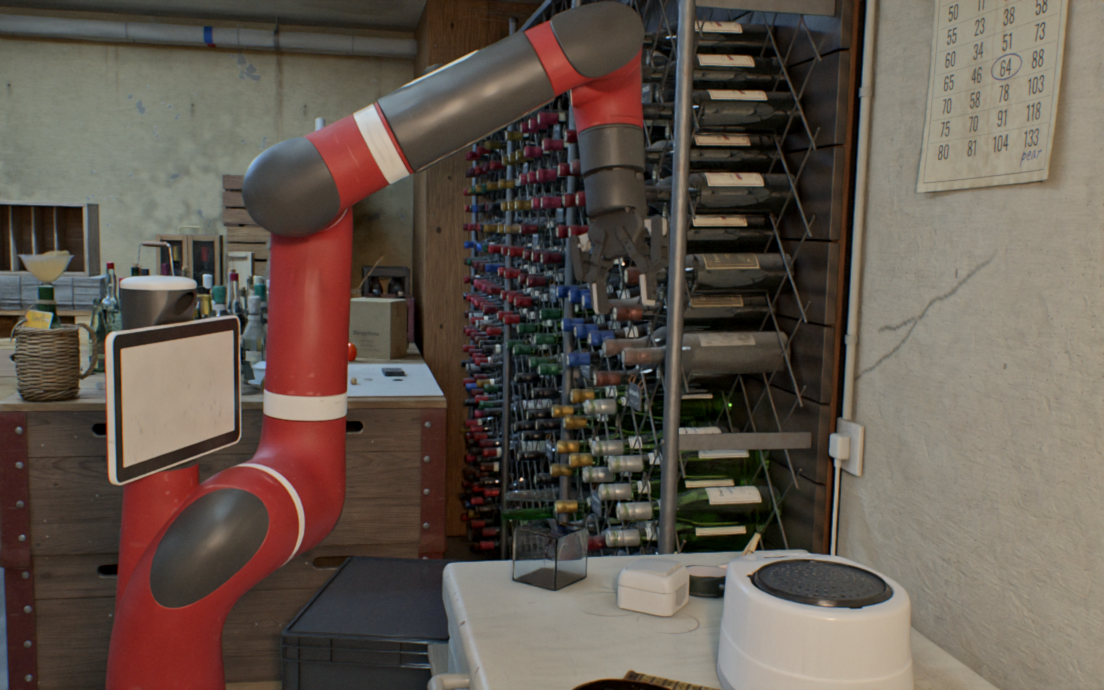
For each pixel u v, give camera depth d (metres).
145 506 1.222
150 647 1.199
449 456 4.666
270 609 3.092
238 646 3.086
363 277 5.101
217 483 1.244
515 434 3.899
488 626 1.363
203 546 1.185
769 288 1.899
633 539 1.995
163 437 1.209
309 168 1.173
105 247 5.115
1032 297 1.331
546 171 2.731
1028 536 1.336
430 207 4.518
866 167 1.737
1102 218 1.208
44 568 2.950
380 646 2.472
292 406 1.368
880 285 1.707
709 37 1.957
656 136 2.250
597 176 1.320
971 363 1.461
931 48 1.559
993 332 1.411
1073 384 1.255
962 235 1.483
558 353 2.800
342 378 1.401
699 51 1.963
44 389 2.894
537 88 1.194
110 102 5.042
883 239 1.698
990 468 1.416
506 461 3.627
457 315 4.597
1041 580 1.310
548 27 1.202
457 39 4.456
